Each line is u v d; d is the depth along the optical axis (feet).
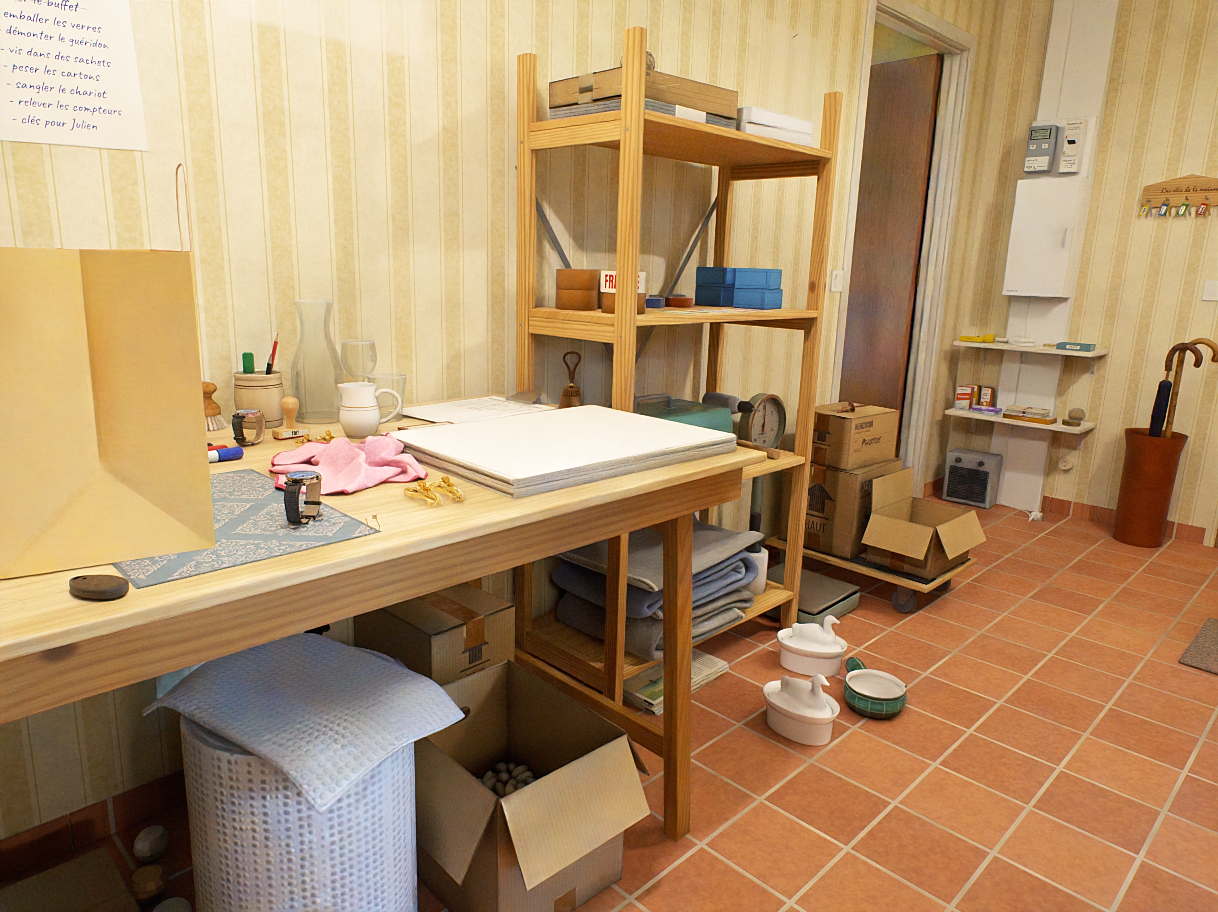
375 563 3.040
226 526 3.217
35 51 4.195
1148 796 5.817
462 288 6.275
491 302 6.493
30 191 4.283
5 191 4.211
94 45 4.365
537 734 5.300
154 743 5.237
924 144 12.045
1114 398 11.851
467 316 6.354
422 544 3.168
